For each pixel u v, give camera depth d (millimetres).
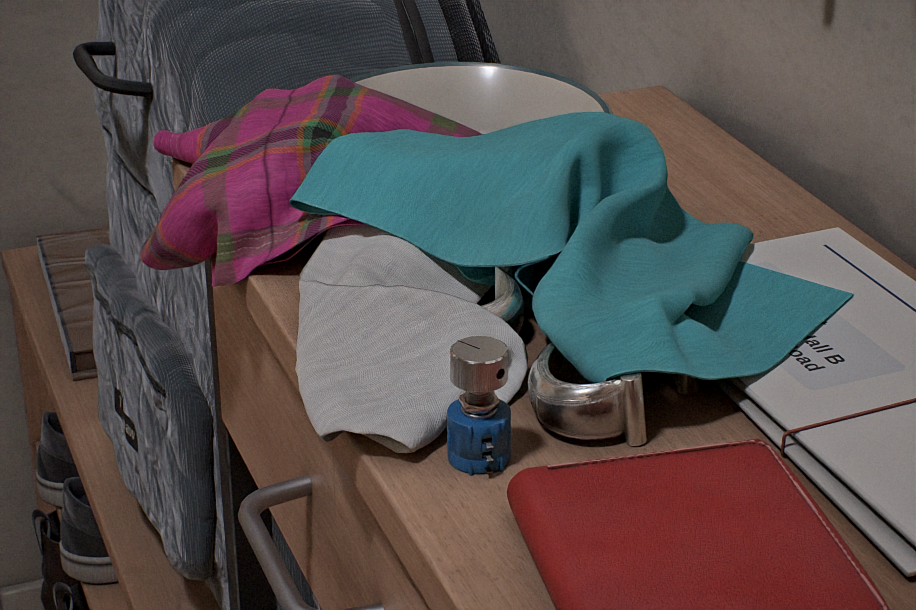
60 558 1701
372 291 699
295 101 834
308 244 802
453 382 627
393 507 620
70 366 1485
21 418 1815
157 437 1140
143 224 1169
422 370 666
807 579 551
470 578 582
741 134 941
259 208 777
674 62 999
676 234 792
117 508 1317
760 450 617
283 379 780
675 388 689
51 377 1487
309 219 772
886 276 752
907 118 797
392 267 732
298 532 803
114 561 1268
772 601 541
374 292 699
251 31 1023
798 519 580
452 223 747
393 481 632
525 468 640
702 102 976
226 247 775
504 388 679
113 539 1283
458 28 1065
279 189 779
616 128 775
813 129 873
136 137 1115
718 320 712
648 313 661
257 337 815
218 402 939
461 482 632
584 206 756
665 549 565
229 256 776
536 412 658
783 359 690
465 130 833
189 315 1097
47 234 1677
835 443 636
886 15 799
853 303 731
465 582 580
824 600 542
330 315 702
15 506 1855
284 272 777
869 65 818
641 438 651
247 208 775
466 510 616
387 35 1043
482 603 570
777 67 895
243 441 884
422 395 655
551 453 648
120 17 1117
